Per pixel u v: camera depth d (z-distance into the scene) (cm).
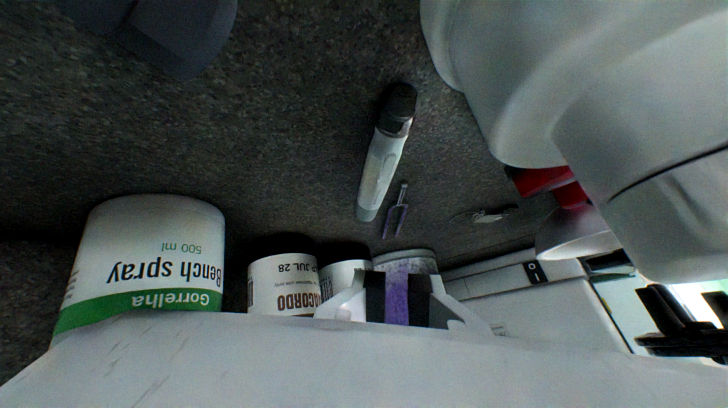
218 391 7.8
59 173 16.1
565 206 26.2
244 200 21.4
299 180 20.3
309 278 26.7
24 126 13.4
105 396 7.9
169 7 7.4
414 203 26.9
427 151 19.8
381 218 28.7
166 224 17.8
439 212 29.9
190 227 18.6
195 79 12.4
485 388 7.7
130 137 14.7
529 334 47.7
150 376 8.3
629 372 8.3
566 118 5.1
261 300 25.0
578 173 5.2
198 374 8.3
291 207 23.5
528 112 5.0
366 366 8.3
